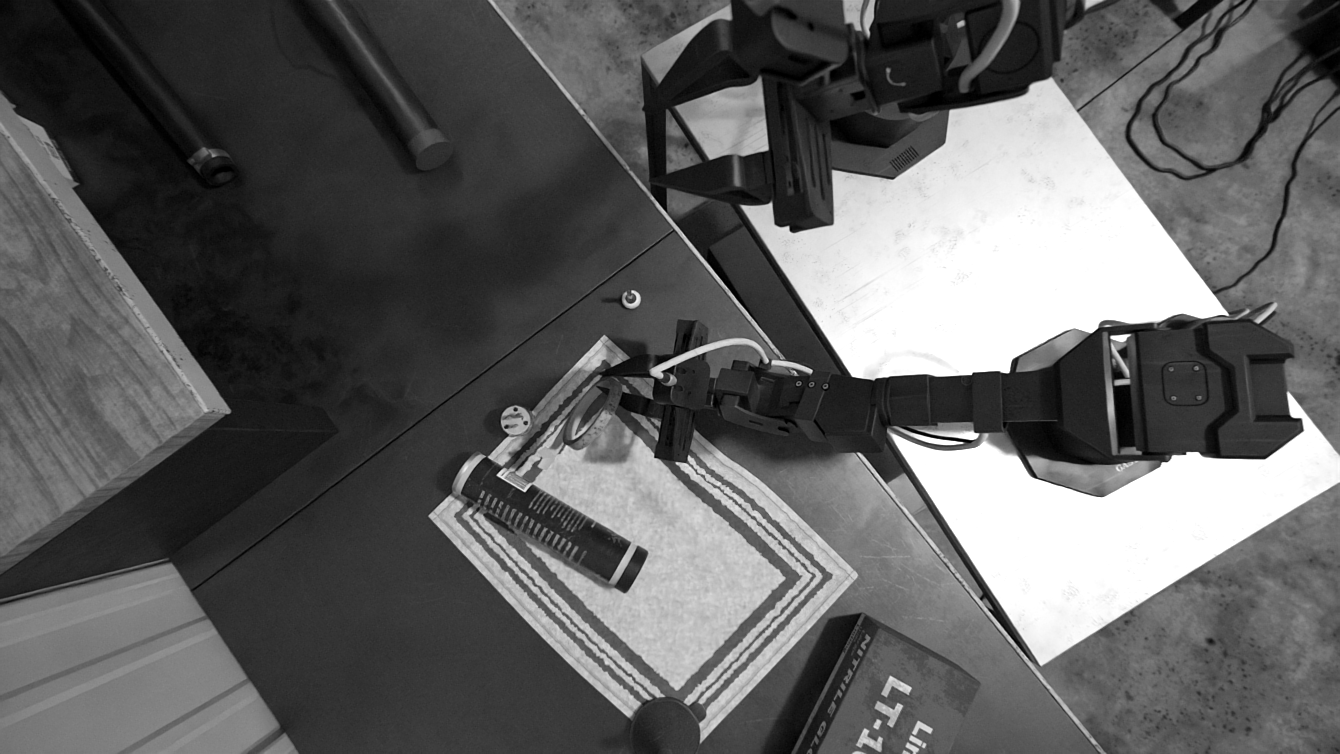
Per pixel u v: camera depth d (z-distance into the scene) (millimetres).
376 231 861
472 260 854
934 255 888
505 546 808
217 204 868
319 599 806
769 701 785
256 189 870
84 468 559
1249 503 844
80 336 573
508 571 805
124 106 886
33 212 587
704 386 624
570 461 820
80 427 564
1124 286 879
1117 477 841
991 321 876
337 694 793
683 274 848
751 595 798
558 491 815
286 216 865
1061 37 337
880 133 861
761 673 787
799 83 313
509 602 800
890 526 807
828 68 300
